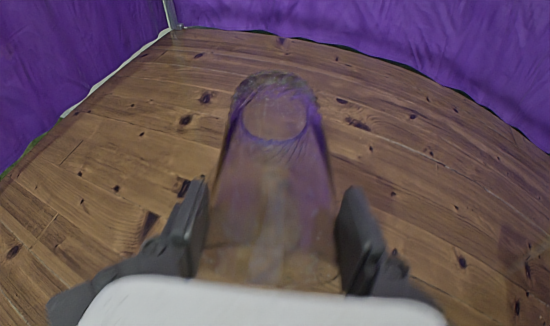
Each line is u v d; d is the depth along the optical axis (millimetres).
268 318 52
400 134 327
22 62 491
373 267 72
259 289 282
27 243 420
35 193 486
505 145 207
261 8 585
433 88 352
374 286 62
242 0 586
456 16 208
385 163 312
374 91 397
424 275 211
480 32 181
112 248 371
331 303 50
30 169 535
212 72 559
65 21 526
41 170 521
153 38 747
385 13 361
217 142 430
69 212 433
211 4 648
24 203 479
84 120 580
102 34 606
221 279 303
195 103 506
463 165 248
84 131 555
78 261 374
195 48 651
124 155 474
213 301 60
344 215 98
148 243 103
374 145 334
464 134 271
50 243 407
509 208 164
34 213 456
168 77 592
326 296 251
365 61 455
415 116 334
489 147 230
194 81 554
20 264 399
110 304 66
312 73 472
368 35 431
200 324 56
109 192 433
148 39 742
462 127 279
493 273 149
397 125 338
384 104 372
